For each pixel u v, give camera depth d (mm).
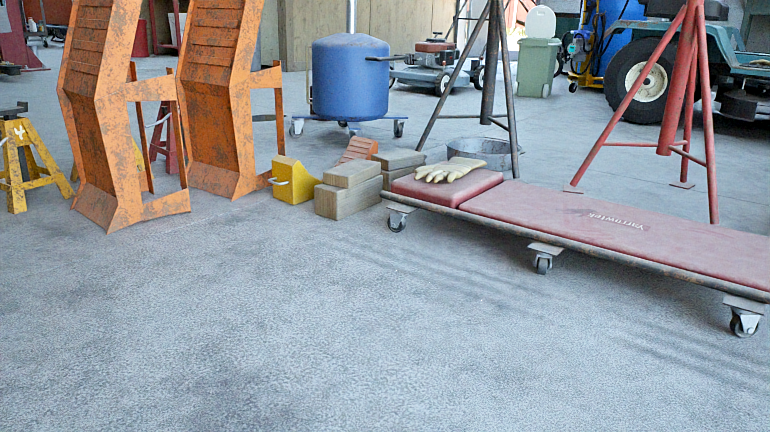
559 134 2761
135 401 805
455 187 1447
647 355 961
